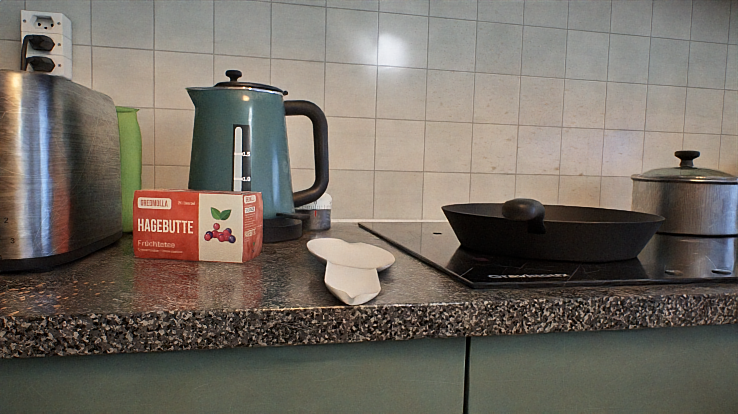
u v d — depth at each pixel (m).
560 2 1.111
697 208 0.913
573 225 0.589
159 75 0.952
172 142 0.966
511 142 1.112
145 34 0.942
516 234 0.618
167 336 0.400
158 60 0.950
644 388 0.522
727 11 1.202
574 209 0.835
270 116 0.760
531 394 0.495
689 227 0.919
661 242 0.820
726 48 1.209
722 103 1.218
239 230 0.590
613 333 0.509
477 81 1.084
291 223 0.797
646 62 1.167
